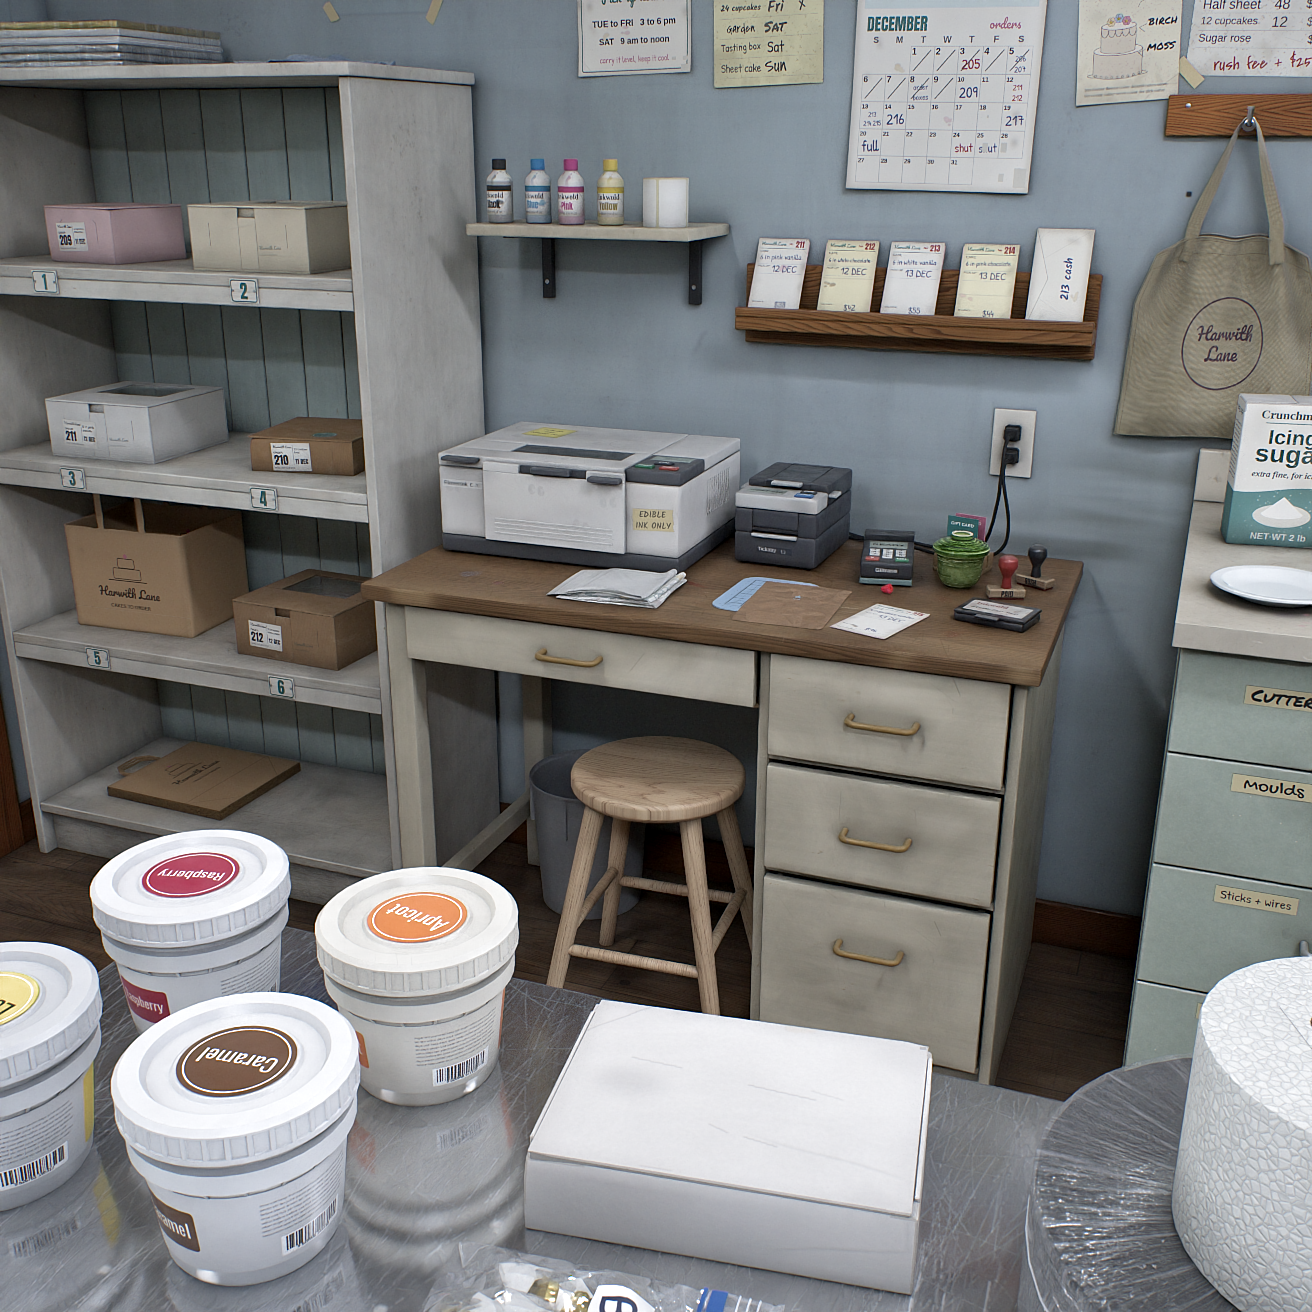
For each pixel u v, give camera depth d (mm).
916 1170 712
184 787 3012
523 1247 725
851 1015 2232
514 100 2565
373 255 2340
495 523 2405
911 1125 740
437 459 2619
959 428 2462
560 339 2680
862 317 2380
